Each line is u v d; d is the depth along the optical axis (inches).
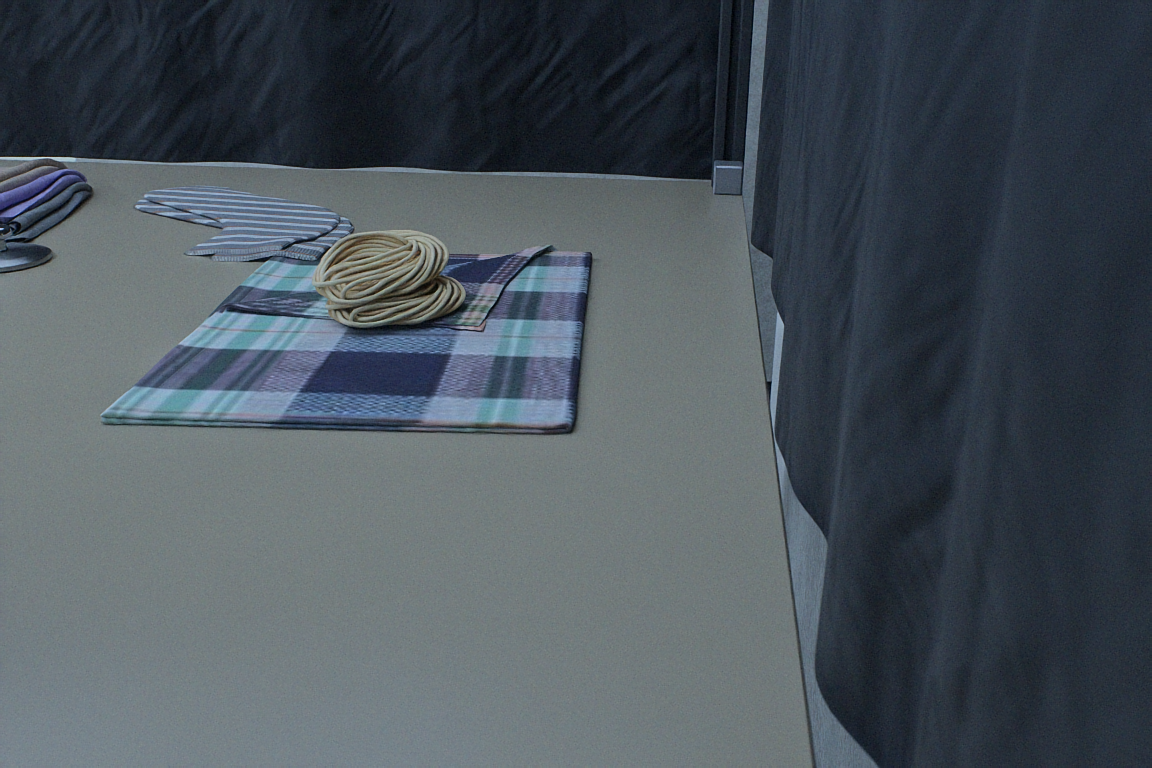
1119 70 5.85
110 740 13.49
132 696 14.26
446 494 19.43
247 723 13.81
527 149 44.77
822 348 17.83
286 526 18.34
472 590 16.63
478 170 44.98
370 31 43.67
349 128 44.81
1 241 32.14
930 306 11.15
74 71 45.45
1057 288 6.56
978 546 7.78
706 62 42.41
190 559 17.35
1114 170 5.92
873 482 12.55
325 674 14.72
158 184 42.24
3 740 13.47
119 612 16.00
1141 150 5.67
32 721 13.80
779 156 32.43
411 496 19.35
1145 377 5.65
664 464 20.61
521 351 25.39
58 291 29.87
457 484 19.78
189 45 44.45
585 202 40.22
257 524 18.39
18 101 46.00
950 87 10.46
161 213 37.63
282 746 13.43
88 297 29.42
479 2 42.52
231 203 38.33
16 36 45.06
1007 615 7.33
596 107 43.92
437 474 20.13
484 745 13.48
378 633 15.59
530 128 44.45
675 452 21.08
